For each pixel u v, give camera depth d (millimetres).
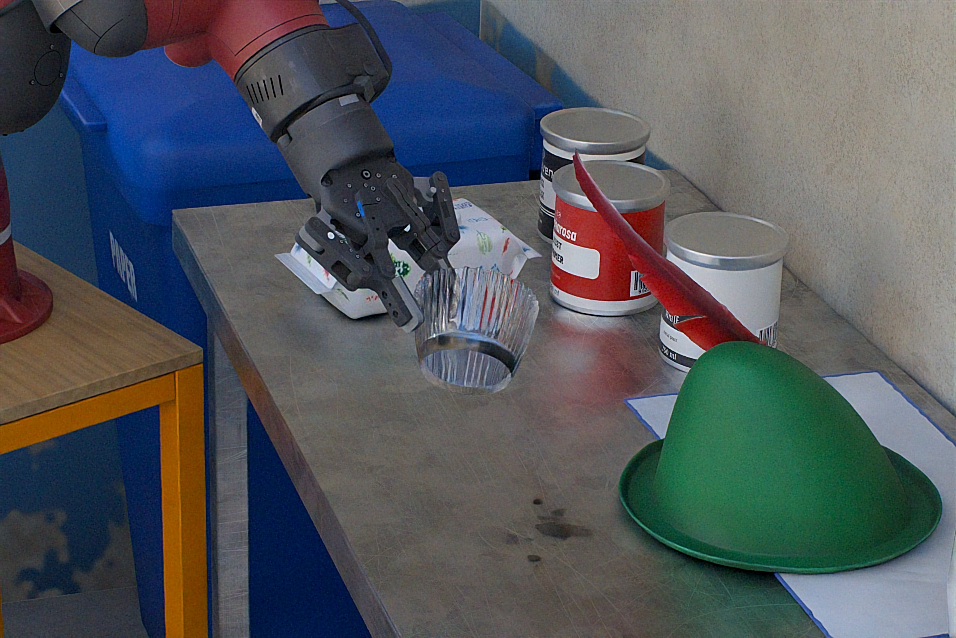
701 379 1704
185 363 2173
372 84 1698
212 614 2495
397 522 1727
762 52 2257
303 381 1949
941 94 1922
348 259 1630
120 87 2615
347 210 1651
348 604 2831
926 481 1792
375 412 1899
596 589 1645
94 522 3239
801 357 2027
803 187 2196
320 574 2796
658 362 2008
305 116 1653
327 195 1649
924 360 1995
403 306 1642
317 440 1848
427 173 2593
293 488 2726
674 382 1971
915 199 1983
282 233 2260
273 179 2520
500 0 3028
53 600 3259
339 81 1662
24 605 3244
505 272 2125
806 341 2060
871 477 1709
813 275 2194
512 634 1585
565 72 2812
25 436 2077
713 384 1696
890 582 1665
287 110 1656
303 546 2768
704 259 1939
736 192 2350
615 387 1958
